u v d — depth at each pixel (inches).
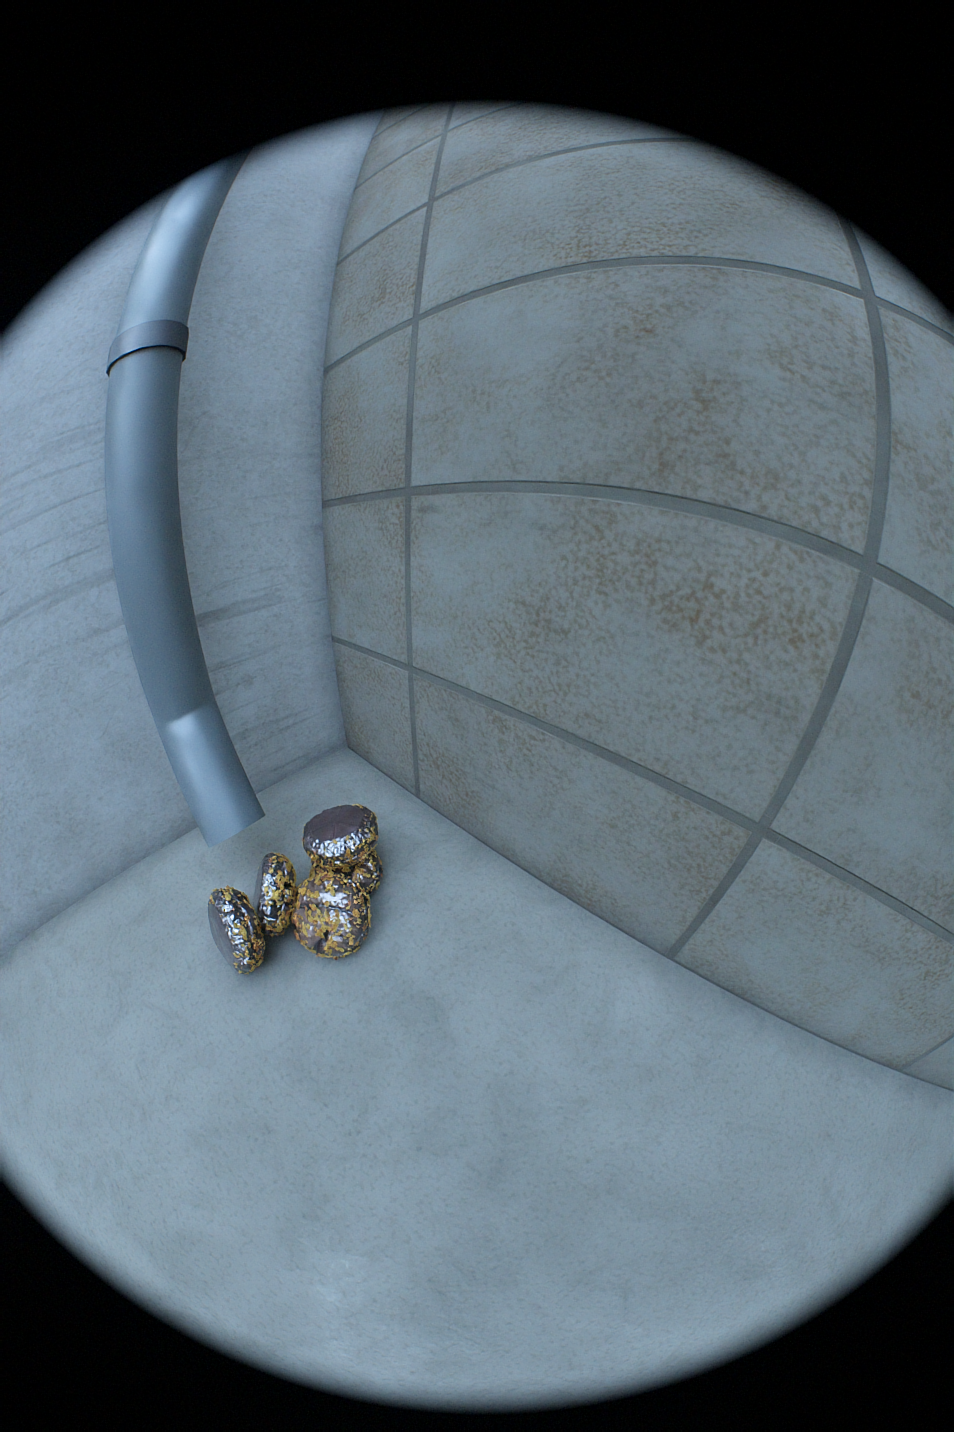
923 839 5.43
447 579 13.50
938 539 3.07
